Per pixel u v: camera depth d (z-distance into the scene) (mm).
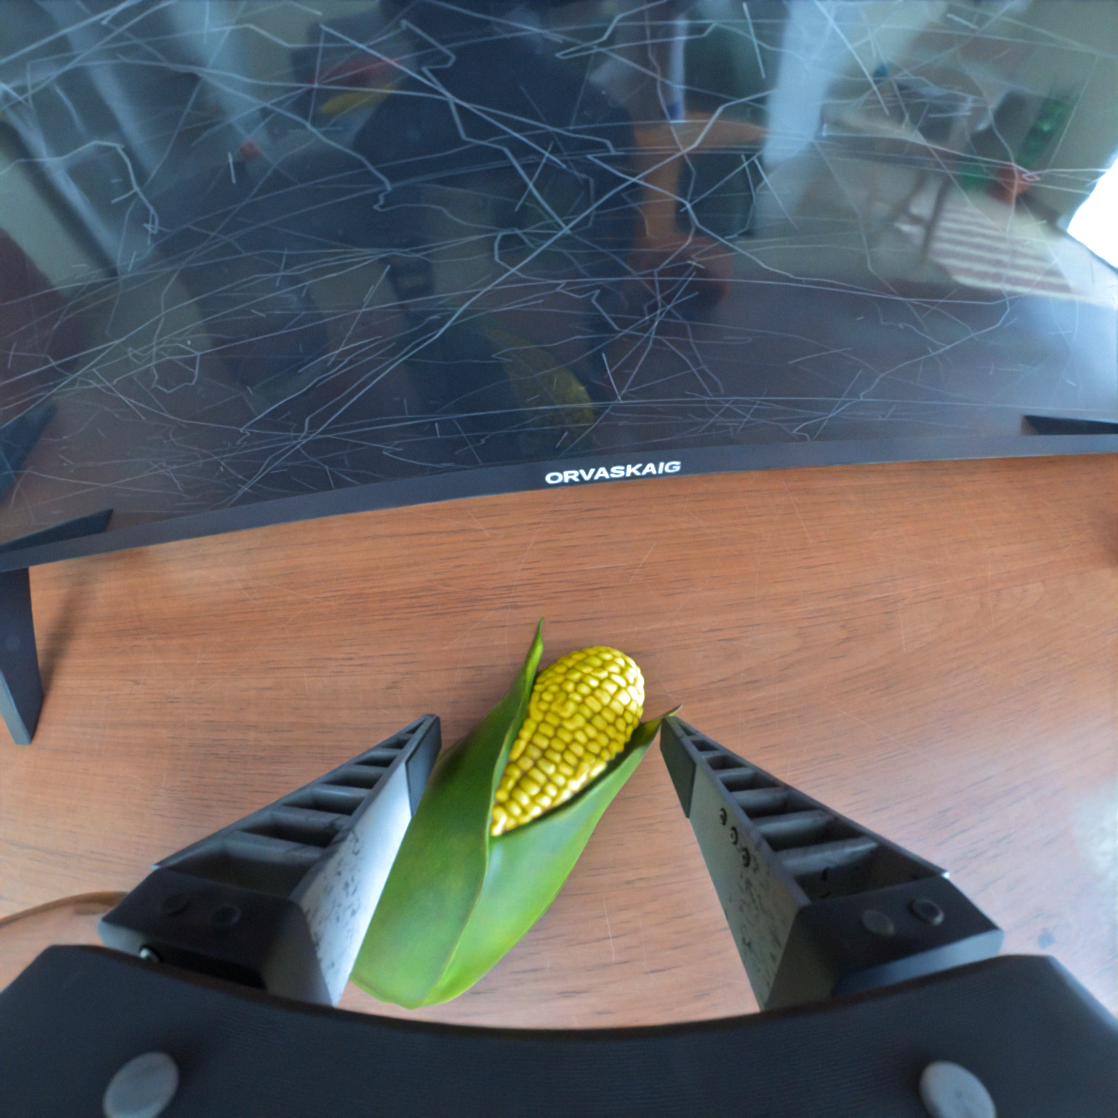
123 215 63
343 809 86
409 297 93
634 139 67
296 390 112
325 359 105
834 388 125
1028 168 62
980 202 70
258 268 80
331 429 126
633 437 143
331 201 71
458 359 111
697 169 72
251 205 68
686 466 158
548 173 72
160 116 51
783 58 53
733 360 116
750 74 56
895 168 67
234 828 66
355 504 161
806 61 53
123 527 153
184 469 131
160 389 102
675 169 72
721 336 109
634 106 62
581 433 139
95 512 142
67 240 63
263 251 77
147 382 99
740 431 142
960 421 138
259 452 130
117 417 106
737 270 92
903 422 139
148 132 52
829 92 57
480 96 59
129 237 67
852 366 117
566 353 112
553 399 126
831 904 50
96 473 124
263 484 144
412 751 111
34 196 54
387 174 69
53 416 100
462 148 67
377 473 147
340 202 72
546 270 91
